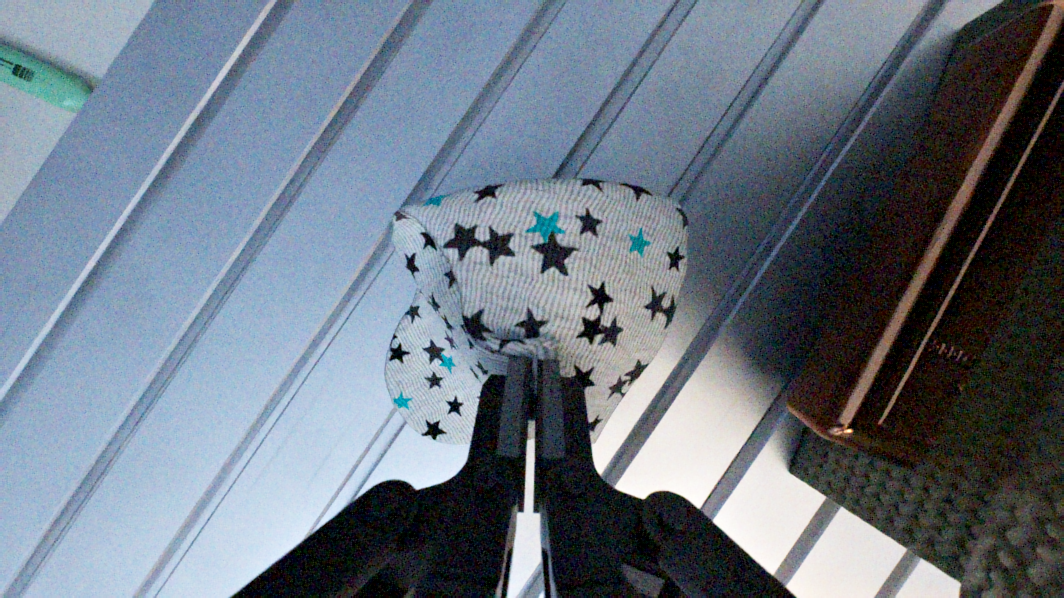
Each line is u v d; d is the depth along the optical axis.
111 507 0.197
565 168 0.213
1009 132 0.134
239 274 0.208
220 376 0.198
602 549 0.064
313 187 0.197
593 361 0.128
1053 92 0.133
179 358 0.206
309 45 0.195
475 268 0.116
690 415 0.207
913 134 0.208
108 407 0.196
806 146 0.206
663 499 0.072
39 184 0.192
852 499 0.172
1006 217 0.138
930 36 0.207
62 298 0.194
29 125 0.296
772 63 0.216
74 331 0.195
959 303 0.143
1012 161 0.135
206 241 0.196
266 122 0.195
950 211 0.141
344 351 0.200
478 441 0.089
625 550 0.069
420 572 0.073
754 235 0.206
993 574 0.099
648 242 0.130
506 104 0.200
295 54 0.195
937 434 0.150
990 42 0.148
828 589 0.213
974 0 0.207
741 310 0.207
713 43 0.203
